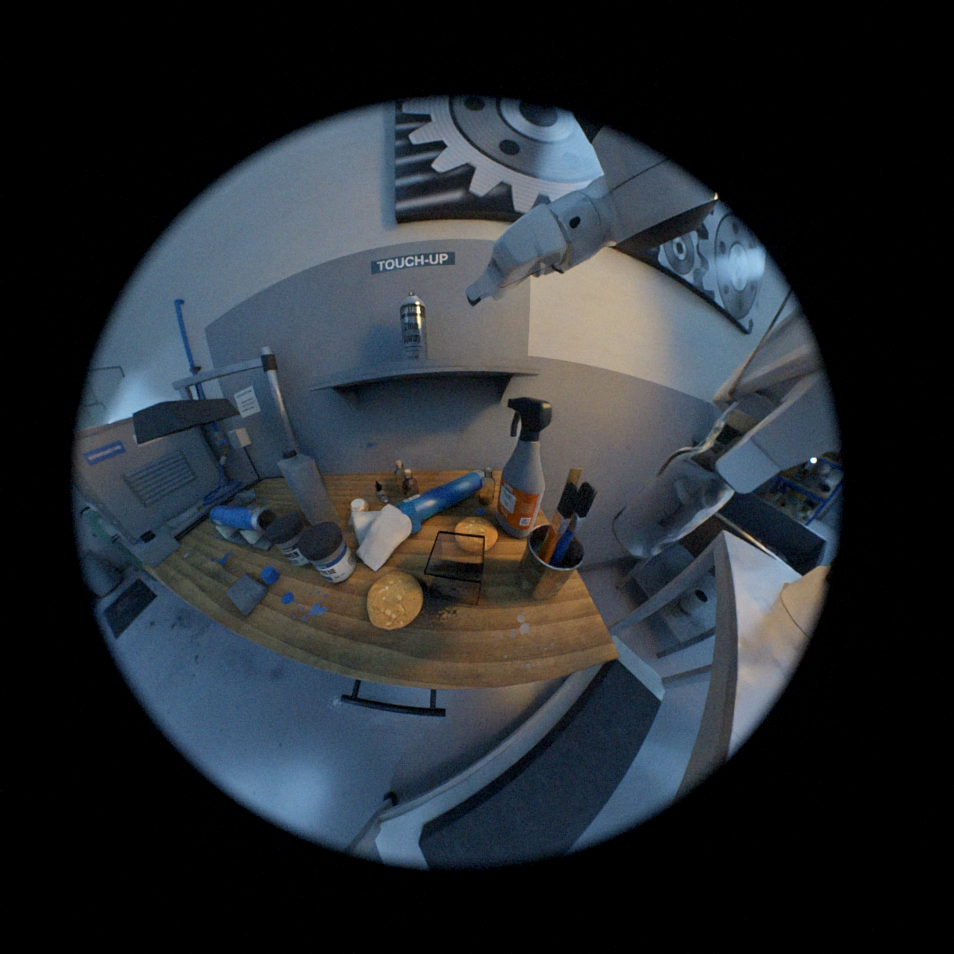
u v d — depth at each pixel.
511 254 0.101
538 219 0.075
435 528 0.379
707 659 0.366
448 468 0.629
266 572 0.226
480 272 0.316
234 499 0.438
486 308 0.369
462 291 0.345
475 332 0.405
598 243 0.099
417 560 0.305
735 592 0.119
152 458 0.252
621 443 0.581
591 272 0.291
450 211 0.213
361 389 0.478
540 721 0.349
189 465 0.405
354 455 0.595
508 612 0.219
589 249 0.108
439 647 0.181
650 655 0.527
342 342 0.399
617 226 0.072
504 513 0.352
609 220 0.072
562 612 0.208
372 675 0.145
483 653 0.174
